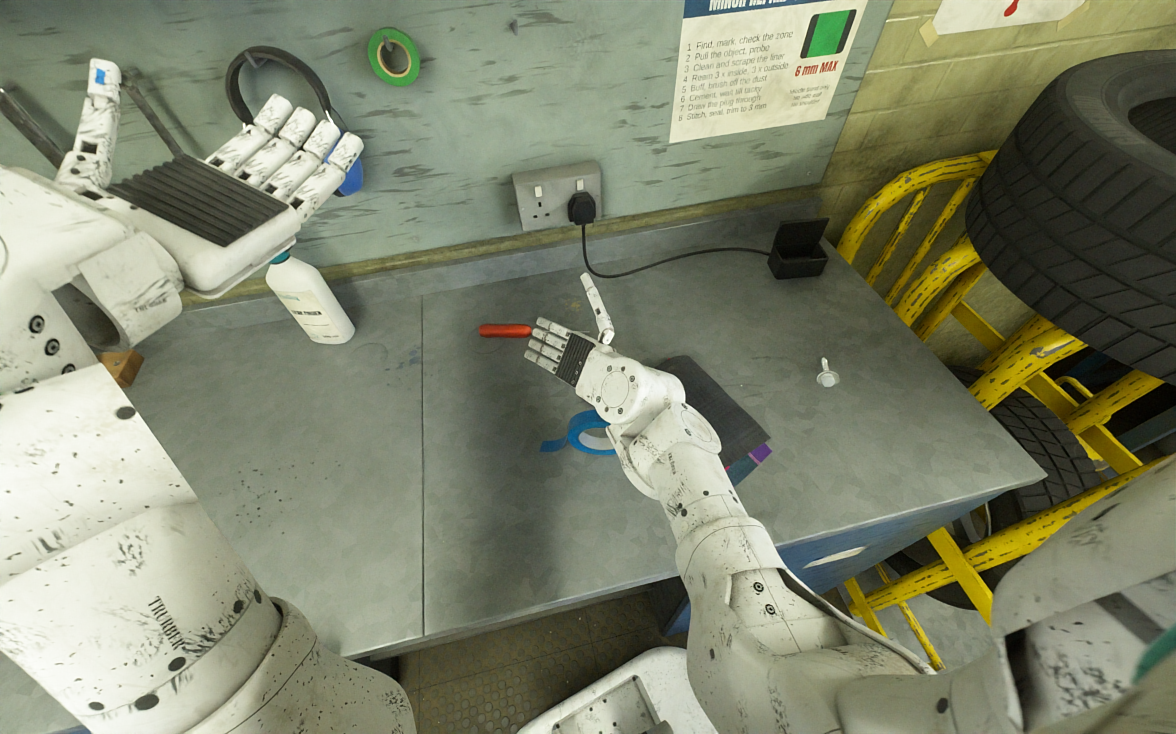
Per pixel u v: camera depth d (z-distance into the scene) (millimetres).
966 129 930
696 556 403
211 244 272
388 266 877
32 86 552
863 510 612
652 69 693
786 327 824
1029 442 958
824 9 681
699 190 880
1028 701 185
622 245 937
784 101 778
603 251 938
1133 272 534
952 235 1179
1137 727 73
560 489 649
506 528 618
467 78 647
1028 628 179
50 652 175
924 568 1017
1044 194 606
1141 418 1670
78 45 533
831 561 835
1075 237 575
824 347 791
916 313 915
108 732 194
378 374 797
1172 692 76
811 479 642
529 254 902
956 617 1298
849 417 702
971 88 859
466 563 592
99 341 257
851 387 737
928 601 1326
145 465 185
